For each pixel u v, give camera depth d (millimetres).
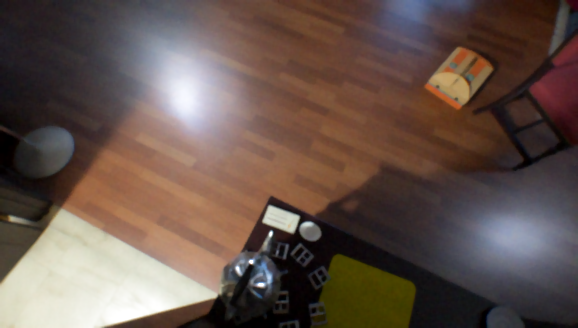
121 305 1589
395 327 890
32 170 1812
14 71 2103
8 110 1992
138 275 1642
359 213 1789
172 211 1772
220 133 1961
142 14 2312
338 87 2107
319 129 1985
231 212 1777
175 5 2351
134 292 1613
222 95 2065
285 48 2221
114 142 1924
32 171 1811
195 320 848
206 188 1827
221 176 1856
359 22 2325
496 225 1779
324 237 982
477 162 1922
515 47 2265
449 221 1783
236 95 2067
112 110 2007
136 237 1715
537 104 1615
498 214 1803
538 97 1582
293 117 2014
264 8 2358
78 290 1611
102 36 2228
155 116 1997
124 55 2170
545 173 1904
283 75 2134
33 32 2229
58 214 1752
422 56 2218
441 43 2266
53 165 1827
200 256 1685
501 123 1866
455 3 2416
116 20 2285
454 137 1983
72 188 1811
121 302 1594
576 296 1648
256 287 673
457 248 1727
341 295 918
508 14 2384
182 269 1659
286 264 950
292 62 2176
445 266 1691
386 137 1974
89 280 1630
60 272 1641
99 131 1950
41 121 1967
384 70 2166
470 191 1852
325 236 983
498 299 1635
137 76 2107
